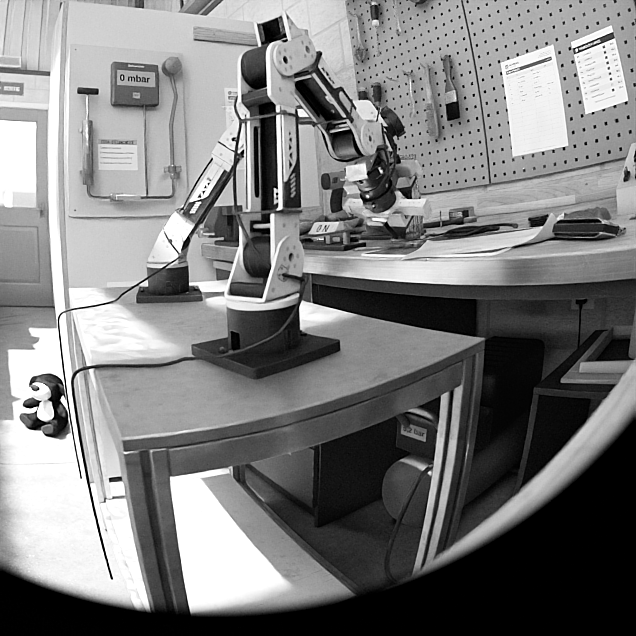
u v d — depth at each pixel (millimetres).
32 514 899
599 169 1003
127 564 611
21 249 4344
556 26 1160
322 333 634
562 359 960
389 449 1036
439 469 420
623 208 623
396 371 428
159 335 679
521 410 846
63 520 899
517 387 854
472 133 1443
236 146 664
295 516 956
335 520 901
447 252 722
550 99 1170
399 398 408
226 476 949
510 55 1320
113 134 1554
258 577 501
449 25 1565
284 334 553
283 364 488
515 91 1294
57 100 1548
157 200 1557
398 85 1790
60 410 1579
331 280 1015
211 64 1791
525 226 860
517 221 989
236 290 575
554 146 1142
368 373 439
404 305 1181
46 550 721
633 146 718
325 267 970
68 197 1438
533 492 86
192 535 665
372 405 397
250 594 446
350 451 989
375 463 1006
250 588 465
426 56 1663
